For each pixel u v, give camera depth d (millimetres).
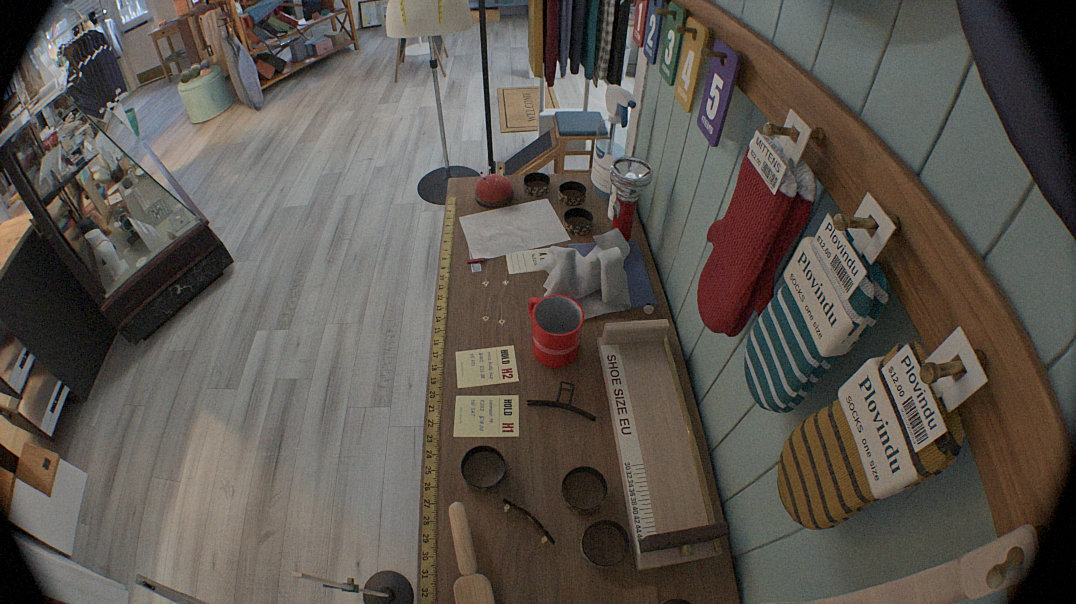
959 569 145
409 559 1265
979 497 177
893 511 263
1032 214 142
